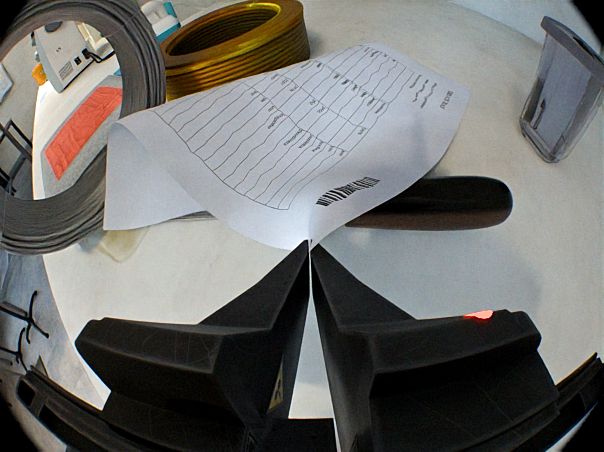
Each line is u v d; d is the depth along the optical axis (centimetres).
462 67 20.1
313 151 16.9
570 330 8.5
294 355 7.3
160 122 13.6
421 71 19.5
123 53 13.2
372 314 5.3
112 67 39.2
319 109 17.8
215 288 14.1
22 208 12.1
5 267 130.1
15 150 218.6
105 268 16.1
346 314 5.4
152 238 16.4
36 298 105.4
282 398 5.8
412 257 13.1
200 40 24.6
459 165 15.1
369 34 24.6
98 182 16.9
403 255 13.3
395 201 12.1
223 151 15.7
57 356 85.3
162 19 32.1
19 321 99.4
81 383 77.7
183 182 14.2
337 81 18.2
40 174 26.8
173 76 17.9
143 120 13.2
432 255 12.9
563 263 10.6
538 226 12.1
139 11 10.3
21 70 160.0
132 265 15.7
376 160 15.0
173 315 13.7
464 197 11.2
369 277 13.1
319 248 9.4
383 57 19.5
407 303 12.1
